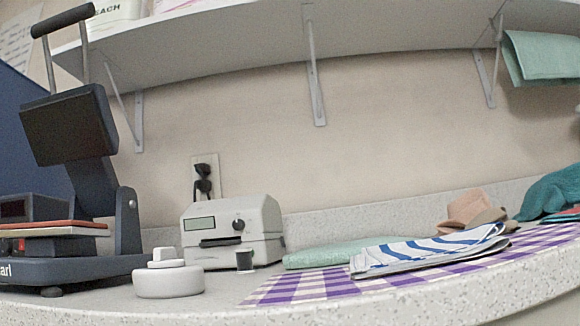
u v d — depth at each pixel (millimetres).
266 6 678
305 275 402
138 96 953
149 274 306
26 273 284
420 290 222
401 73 912
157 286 304
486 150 860
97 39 675
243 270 535
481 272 223
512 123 866
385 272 291
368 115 899
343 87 916
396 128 888
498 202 813
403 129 886
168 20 670
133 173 920
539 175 815
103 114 480
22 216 497
